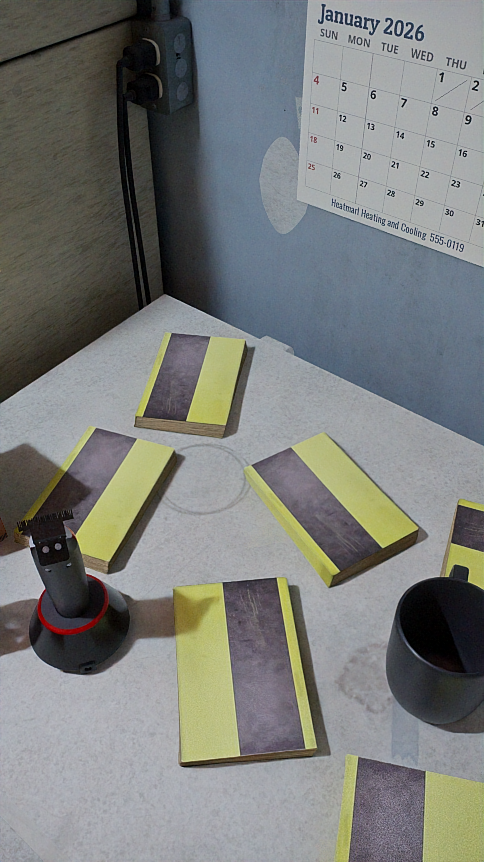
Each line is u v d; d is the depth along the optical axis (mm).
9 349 956
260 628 653
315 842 548
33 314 962
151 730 608
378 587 704
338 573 695
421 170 794
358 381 1046
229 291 1113
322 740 601
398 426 860
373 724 610
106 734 606
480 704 622
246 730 588
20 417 876
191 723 593
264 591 680
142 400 867
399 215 844
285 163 908
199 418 844
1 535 741
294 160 897
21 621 681
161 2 851
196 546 740
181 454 831
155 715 617
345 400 893
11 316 934
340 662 650
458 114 734
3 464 822
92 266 1010
